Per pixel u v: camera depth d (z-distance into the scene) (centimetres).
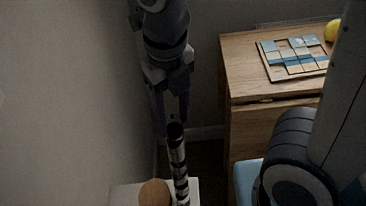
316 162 33.1
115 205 72.2
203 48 135.8
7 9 37.5
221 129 172.5
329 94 27.7
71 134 54.6
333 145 30.1
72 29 58.6
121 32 103.1
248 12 125.1
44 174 43.8
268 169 37.3
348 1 24.3
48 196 44.5
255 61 104.2
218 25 128.4
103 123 74.7
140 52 135.2
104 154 73.8
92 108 67.2
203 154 171.1
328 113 28.4
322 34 110.5
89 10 69.9
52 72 48.7
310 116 37.7
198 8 122.6
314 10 126.3
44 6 47.5
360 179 40.7
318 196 34.0
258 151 109.2
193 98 156.3
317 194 33.9
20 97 39.0
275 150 37.0
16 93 38.2
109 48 85.6
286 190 36.1
